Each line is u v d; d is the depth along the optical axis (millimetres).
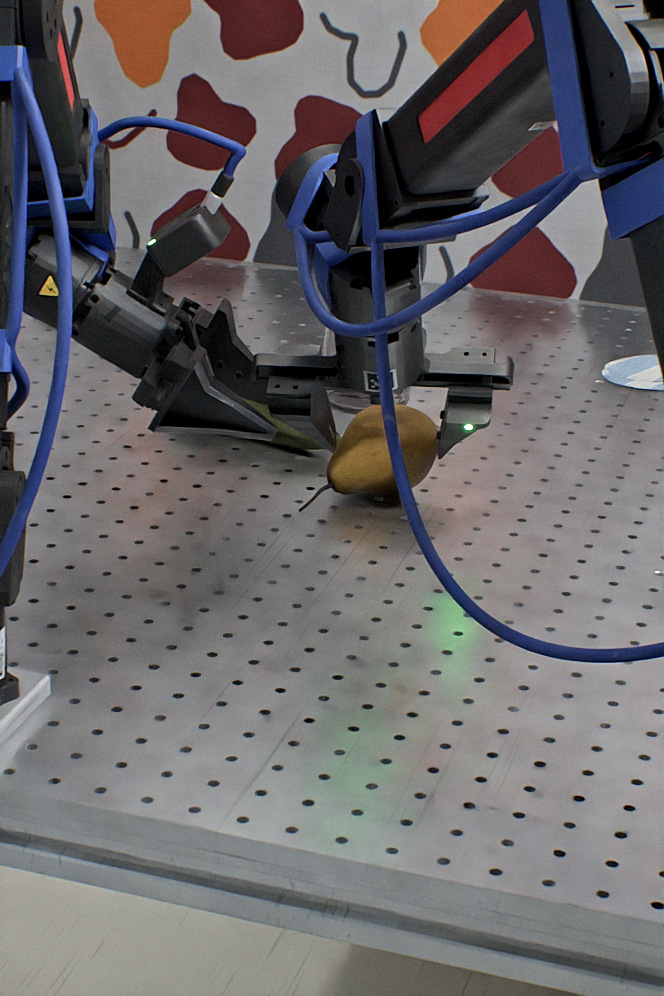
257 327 1602
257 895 889
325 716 968
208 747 935
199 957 1832
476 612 944
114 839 886
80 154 1165
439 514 1225
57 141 1122
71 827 892
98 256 1214
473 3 1624
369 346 1116
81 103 1155
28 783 898
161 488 1254
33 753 925
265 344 1557
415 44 1654
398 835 865
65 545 1162
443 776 915
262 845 858
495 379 1171
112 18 1737
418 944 865
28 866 924
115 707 971
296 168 1120
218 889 893
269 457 1313
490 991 1795
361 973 1816
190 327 1212
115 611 1076
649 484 1286
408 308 902
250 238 1777
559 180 830
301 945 1855
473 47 915
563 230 1676
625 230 824
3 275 926
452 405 1176
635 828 876
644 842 865
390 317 916
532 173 1665
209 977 1803
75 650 1030
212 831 864
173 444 1332
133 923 1882
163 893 902
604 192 833
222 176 1166
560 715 977
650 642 1059
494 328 1618
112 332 1196
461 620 1078
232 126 1740
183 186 1779
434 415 1405
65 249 874
